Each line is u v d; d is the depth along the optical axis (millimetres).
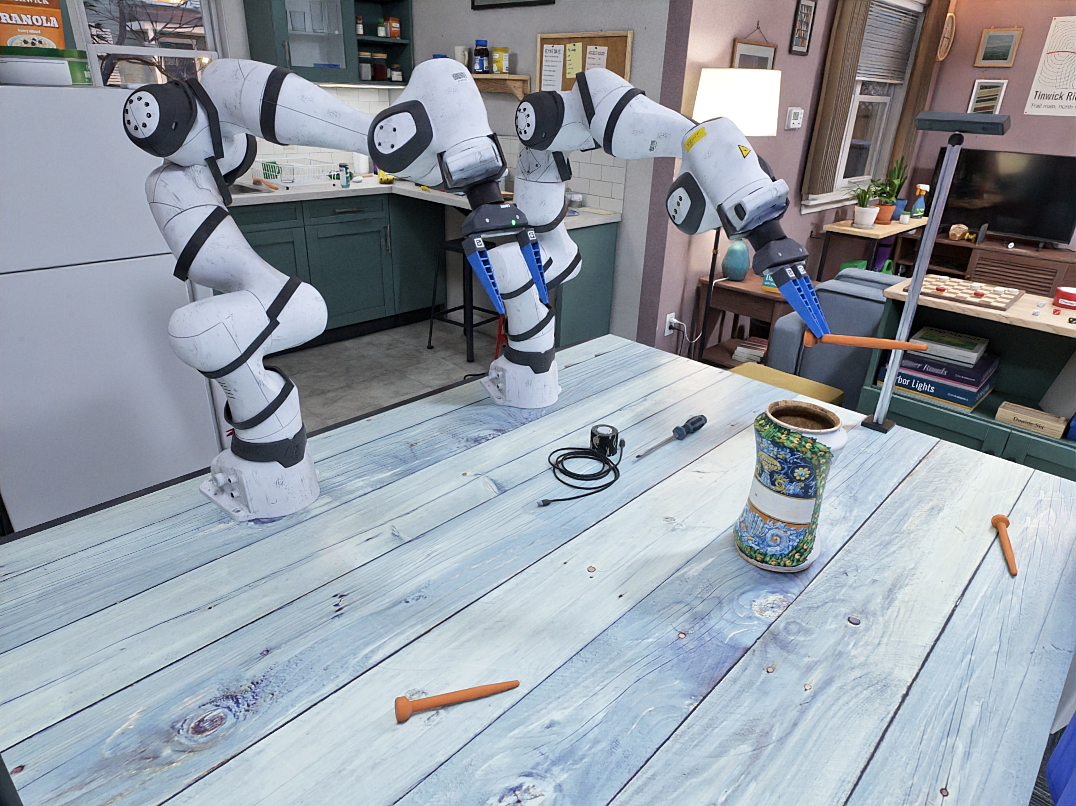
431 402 1630
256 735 785
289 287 1104
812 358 2825
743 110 2759
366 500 1237
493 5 3544
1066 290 2062
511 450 1427
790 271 959
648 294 3374
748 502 1105
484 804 719
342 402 3356
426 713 821
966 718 842
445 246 3791
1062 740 757
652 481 1333
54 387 1627
